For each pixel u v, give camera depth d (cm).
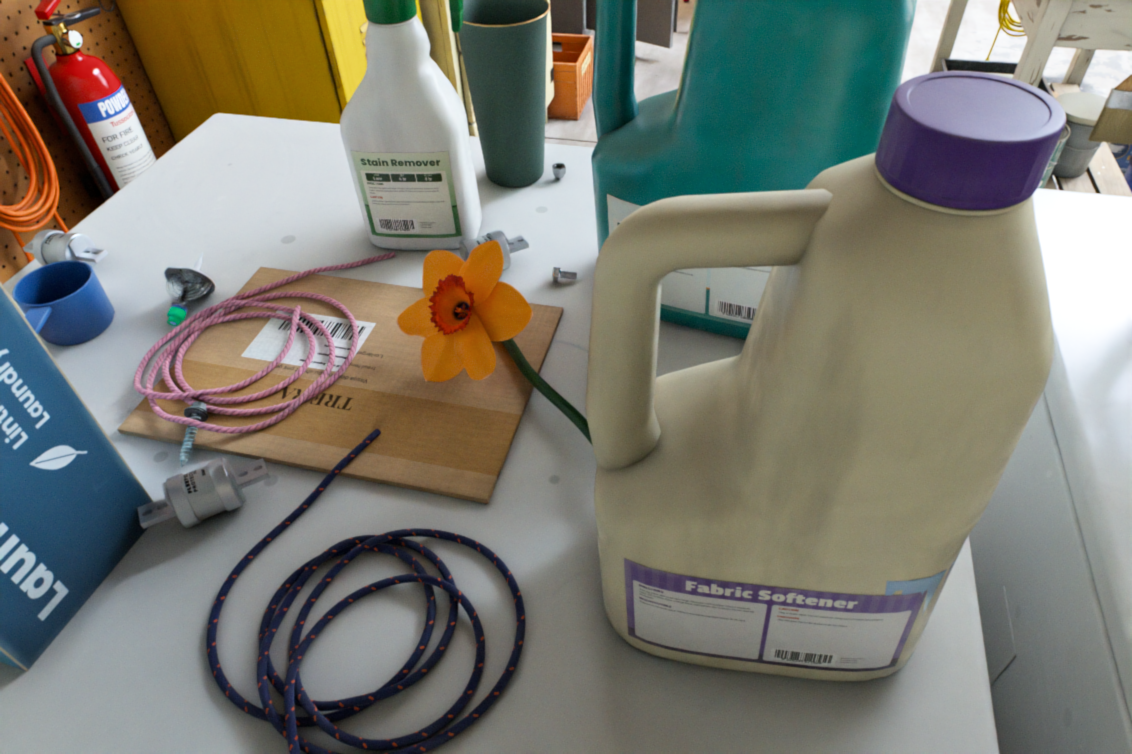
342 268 57.5
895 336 21.2
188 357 50.6
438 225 57.3
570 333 51.8
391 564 39.4
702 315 49.9
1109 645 37.4
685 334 51.3
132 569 39.7
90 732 33.8
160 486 43.6
